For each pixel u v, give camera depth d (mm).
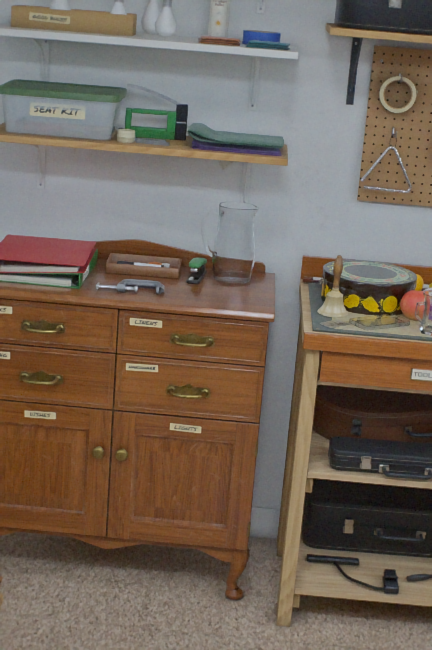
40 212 3478
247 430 3180
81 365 3149
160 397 3165
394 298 3142
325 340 2963
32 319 3119
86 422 3197
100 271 3343
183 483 3236
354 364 3000
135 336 3118
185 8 3286
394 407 3304
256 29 3293
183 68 3335
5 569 3421
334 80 3323
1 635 3090
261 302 3166
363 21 2999
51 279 3159
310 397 3041
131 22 3133
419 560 3418
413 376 3000
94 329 3118
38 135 3185
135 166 3424
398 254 3460
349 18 3012
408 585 3272
